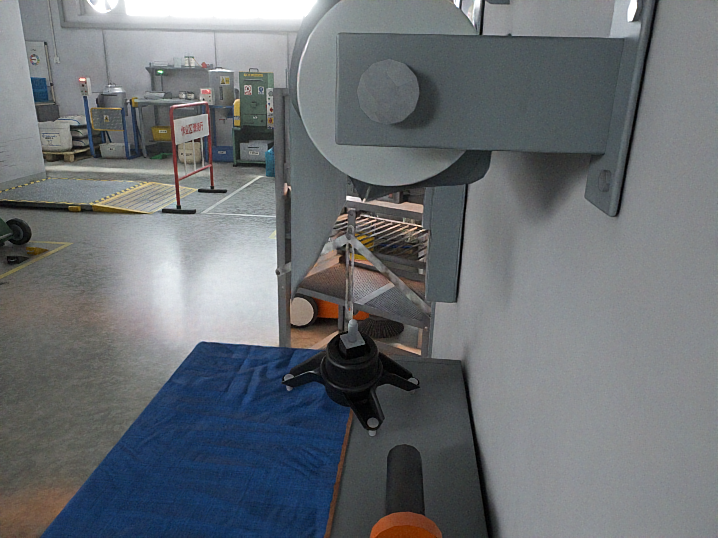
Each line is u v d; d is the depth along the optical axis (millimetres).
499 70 247
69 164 7630
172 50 8352
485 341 613
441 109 255
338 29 278
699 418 171
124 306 3125
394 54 249
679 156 193
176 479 553
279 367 769
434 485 556
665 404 193
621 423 230
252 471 567
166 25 8194
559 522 307
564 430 308
